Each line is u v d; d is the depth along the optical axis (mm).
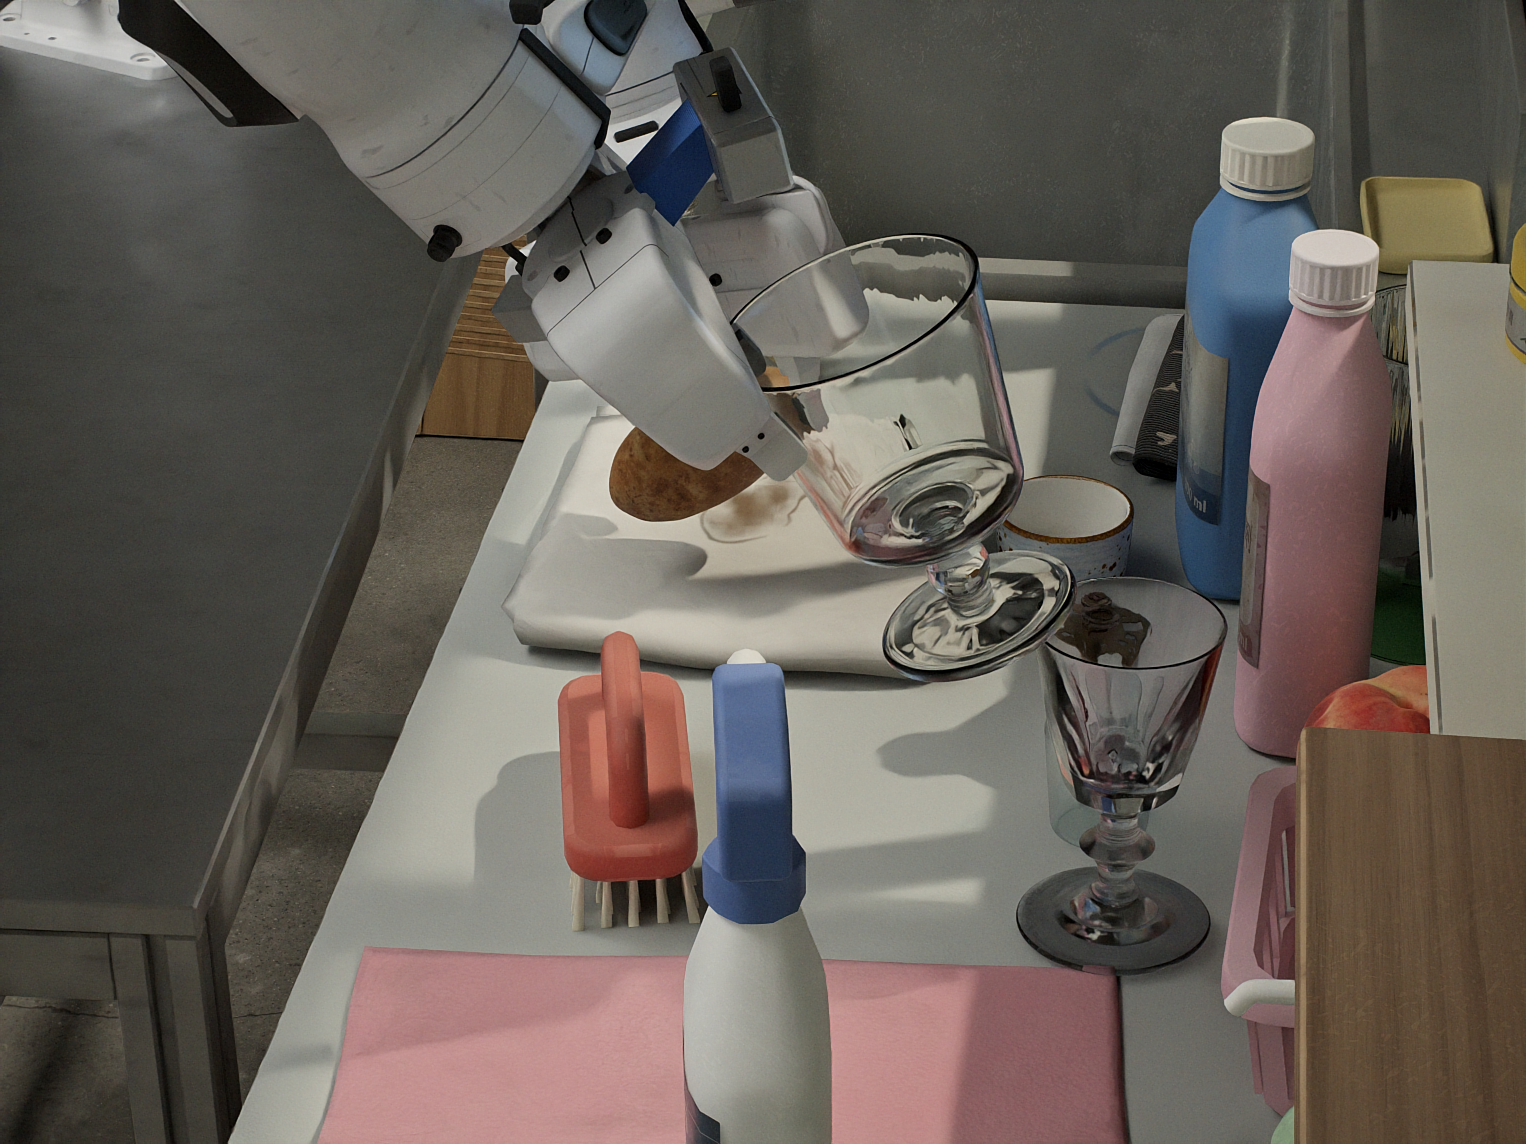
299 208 2132
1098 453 1873
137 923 1492
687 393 1241
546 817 1571
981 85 2575
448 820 1570
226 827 1541
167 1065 1538
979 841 1550
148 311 2006
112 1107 2664
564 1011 1440
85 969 1509
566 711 1571
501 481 3546
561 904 1512
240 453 1850
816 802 1579
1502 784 716
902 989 1449
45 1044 2735
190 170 2186
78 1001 2784
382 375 1930
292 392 1913
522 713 1649
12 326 1990
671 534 1774
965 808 1574
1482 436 1023
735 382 1242
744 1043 1195
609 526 1772
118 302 2017
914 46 2568
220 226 2110
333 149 2213
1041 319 2019
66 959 1507
